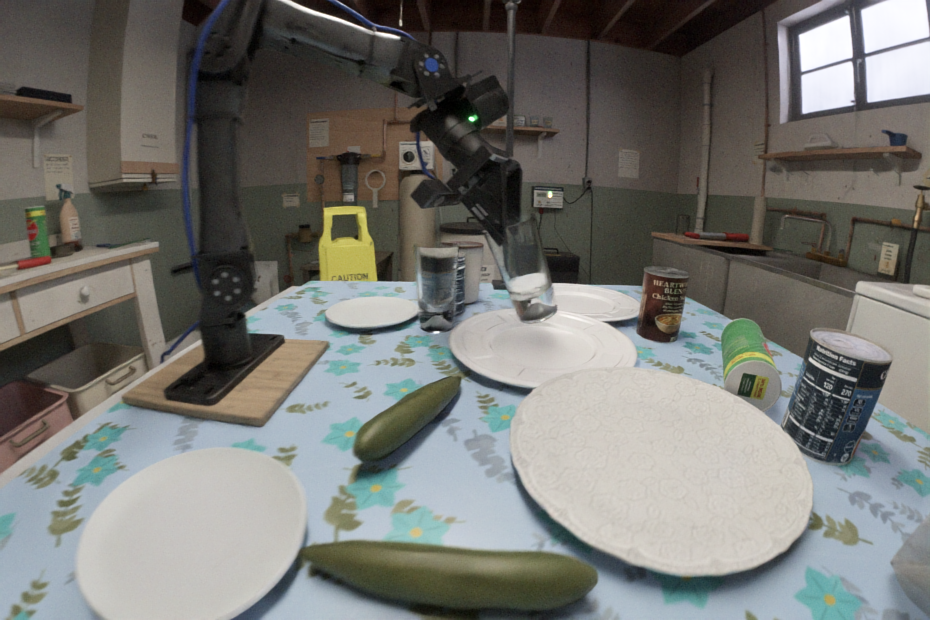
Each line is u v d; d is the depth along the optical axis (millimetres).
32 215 653
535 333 557
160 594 129
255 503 215
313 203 2424
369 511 231
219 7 253
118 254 896
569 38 2171
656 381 382
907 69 681
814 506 197
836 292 658
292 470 263
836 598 121
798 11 1057
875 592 112
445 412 364
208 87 297
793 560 159
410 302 690
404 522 224
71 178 1042
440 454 300
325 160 2329
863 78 884
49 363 891
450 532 218
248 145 2298
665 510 217
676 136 2304
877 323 419
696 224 2091
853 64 904
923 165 667
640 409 345
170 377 360
